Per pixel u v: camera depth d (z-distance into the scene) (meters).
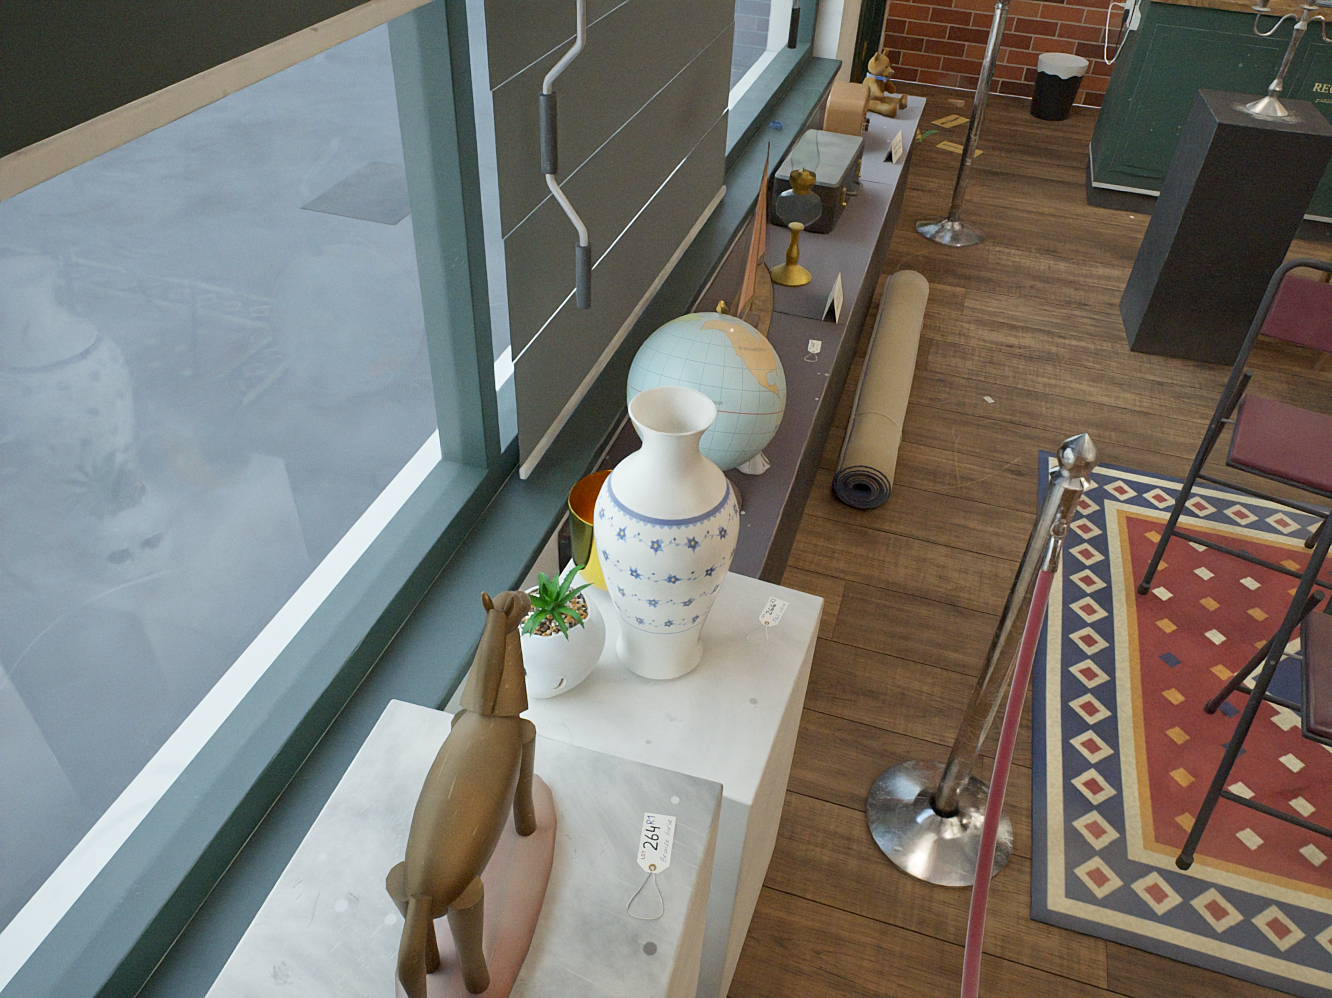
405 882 0.716
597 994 0.817
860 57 5.526
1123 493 2.930
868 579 2.605
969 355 3.520
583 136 1.804
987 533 2.770
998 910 1.905
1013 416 3.231
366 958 0.832
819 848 1.991
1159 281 3.416
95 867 1.254
